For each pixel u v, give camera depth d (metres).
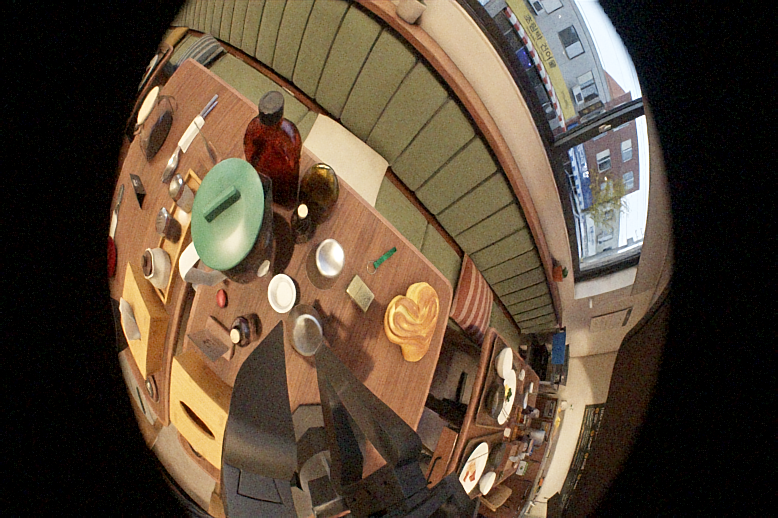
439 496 0.053
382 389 0.381
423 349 0.405
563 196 0.676
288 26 0.382
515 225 0.734
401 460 0.056
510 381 0.701
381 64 0.481
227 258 0.118
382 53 0.453
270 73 0.563
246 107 0.281
